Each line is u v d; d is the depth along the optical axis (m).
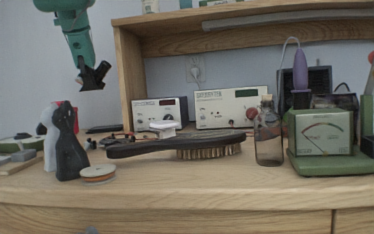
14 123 1.074
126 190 0.319
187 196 0.303
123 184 0.338
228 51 0.883
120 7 0.932
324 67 0.714
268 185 0.298
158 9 0.788
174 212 0.351
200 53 0.896
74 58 0.688
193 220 0.348
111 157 0.397
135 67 0.837
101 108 0.993
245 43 0.837
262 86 0.675
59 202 0.336
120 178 0.364
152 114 0.759
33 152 0.489
